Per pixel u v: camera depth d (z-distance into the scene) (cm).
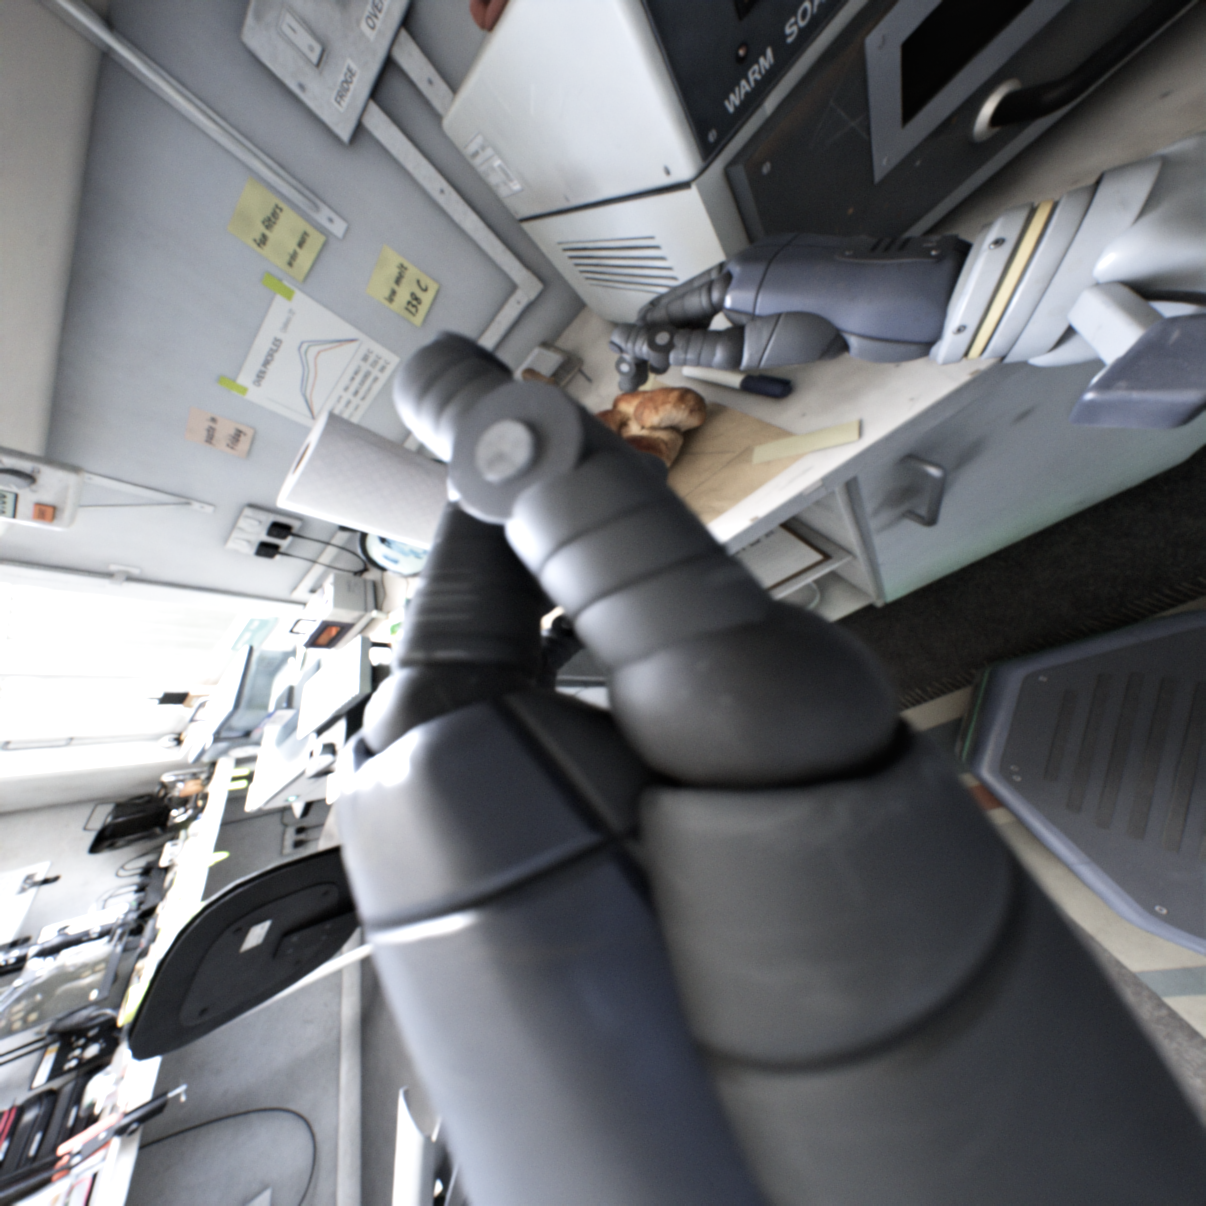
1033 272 12.6
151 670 111.4
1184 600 57.7
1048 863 57.7
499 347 59.7
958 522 47.2
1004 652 68.3
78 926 119.3
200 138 36.2
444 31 35.5
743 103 17.0
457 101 27.8
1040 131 21.8
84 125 33.1
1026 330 13.7
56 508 42.9
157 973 68.8
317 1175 120.2
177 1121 113.4
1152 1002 49.3
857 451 24.1
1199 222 10.5
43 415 47.9
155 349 47.5
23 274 34.6
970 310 14.0
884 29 15.5
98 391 49.1
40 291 37.5
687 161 18.2
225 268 43.6
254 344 50.0
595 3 14.5
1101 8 17.1
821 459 25.4
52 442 52.0
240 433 58.2
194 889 115.1
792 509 27.3
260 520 70.3
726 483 29.6
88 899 133.4
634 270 31.4
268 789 80.7
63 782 131.9
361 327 52.1
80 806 148.4
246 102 35.4
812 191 19.5
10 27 24.3
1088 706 45.6
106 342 45.6
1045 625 66.1
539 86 20.4
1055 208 12.3
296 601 93.1
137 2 30.3
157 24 31.2
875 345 16.0
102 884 137.6
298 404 57.4
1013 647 67.7
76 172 34.7
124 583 72.2
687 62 15.5
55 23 26.8
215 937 72.9
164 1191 105.1
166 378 50.1
